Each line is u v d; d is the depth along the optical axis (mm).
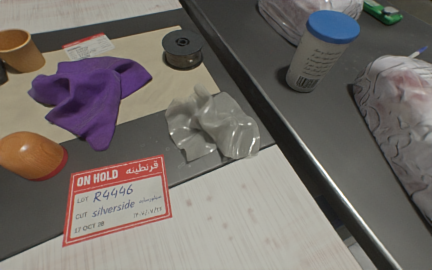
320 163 349
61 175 317
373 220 304
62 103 343
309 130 384
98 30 516
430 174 293
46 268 256
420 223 305
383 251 285
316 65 366
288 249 278
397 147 337
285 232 289
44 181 311
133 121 376
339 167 346
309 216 302
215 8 598
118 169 326
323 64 362
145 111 388
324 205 914
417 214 312
